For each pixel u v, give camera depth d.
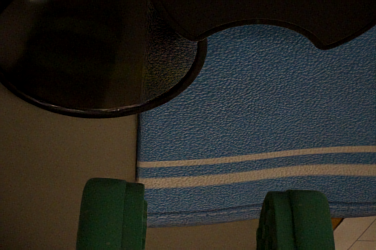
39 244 0.323
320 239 0.128
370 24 0.215
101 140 0.269
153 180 0.290
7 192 0.288
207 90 0.251
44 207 0.300
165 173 0.287
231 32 0.230
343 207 0.316
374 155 0.291
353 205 0.314
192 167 0.285
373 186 0.304
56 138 0.265
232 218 0.317
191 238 0.334
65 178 0.285
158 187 0.293
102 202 0.130
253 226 0.333
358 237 0.345
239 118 0.265
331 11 0.210
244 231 0.336
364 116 0.273
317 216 0.132
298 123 0.272
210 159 0.283
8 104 0.247
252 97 0.256
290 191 0.137
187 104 0.255
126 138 0.270
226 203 0.307
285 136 0.277
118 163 0.282
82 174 0.285
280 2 0.206
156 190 0.295
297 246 0.127
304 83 0.254
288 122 0.271
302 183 0.303
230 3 0.206
